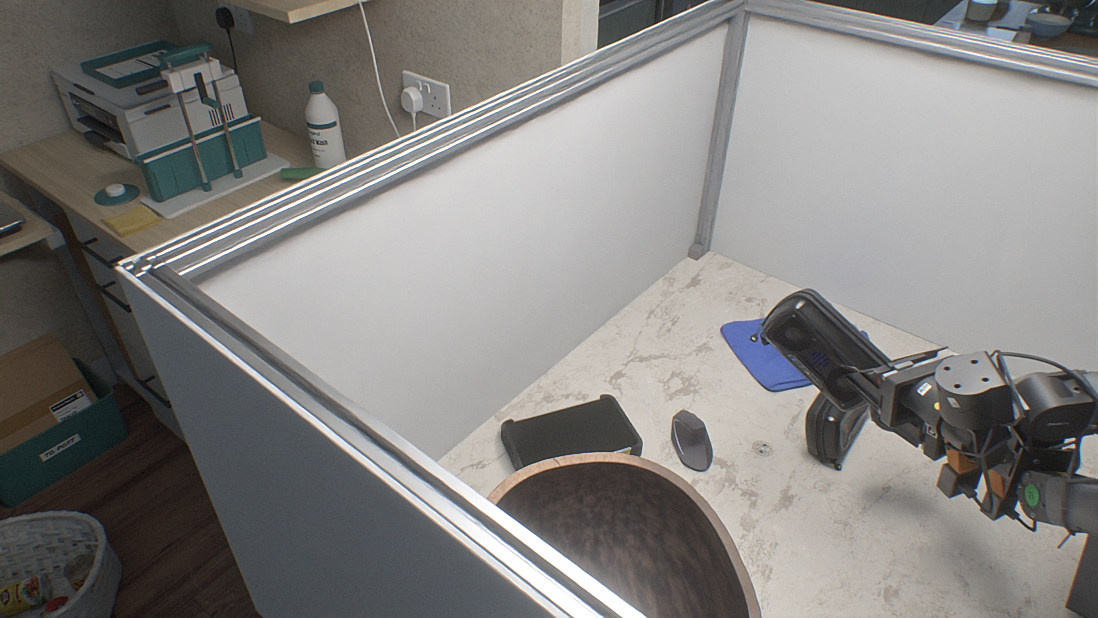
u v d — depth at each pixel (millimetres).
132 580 2047
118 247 1838
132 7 2233
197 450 857
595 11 1493
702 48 1457
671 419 1391
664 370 1496
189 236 767
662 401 1428
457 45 1626
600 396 1387
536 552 477
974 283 1450
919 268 1508
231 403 678
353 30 1825
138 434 2463
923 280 1514
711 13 1368
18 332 2335
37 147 2120
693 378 1478
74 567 1966
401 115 1864
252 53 2162
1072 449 929
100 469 2348
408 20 1686
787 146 1571
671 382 1469
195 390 739
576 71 1130
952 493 925
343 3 1557
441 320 1158
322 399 593
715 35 1477
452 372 1238
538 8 1441
